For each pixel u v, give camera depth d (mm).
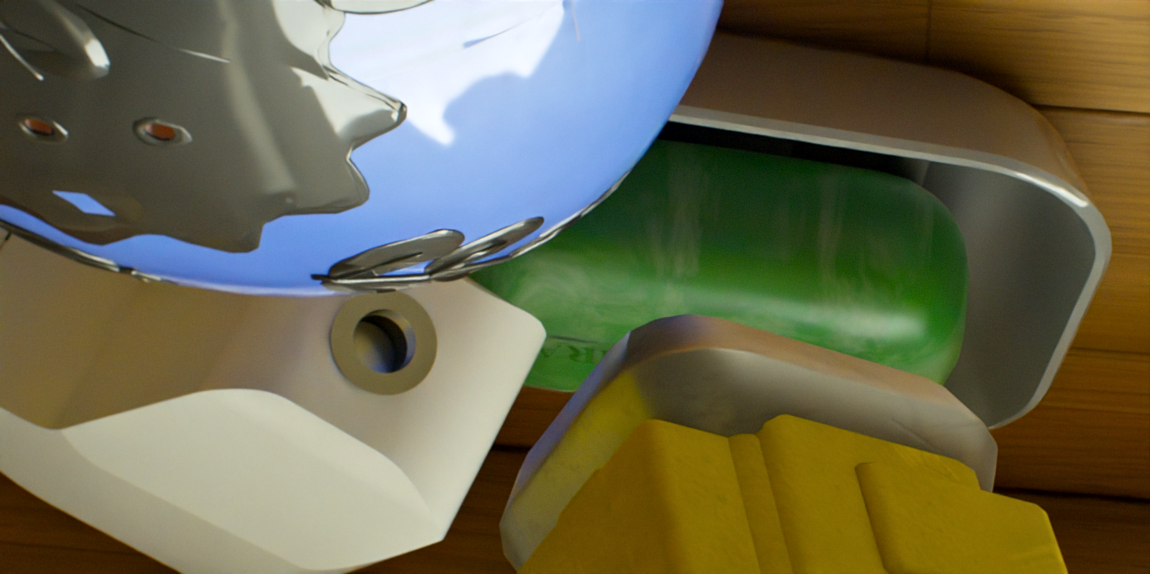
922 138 334
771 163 349
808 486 97
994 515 102
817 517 96
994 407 400
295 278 211
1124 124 363
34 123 185
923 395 105
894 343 350
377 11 173
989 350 400
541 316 352
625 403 98
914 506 99
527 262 344
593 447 100
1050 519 468
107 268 215
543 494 102
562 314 351
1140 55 348
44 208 198
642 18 191
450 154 192
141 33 173
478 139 191
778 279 343
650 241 342
